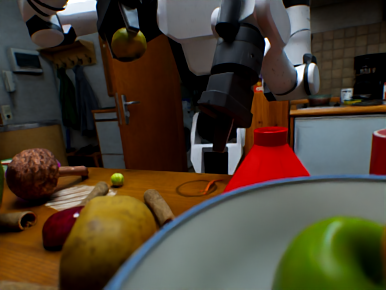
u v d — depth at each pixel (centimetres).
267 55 45.9
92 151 289.9
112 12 42.2
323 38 185.8
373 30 172.9
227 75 36.6
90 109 284.8
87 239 14.7
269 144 25.2
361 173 147.2
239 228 15.5
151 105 206.4
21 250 25.3
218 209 15.3
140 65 191.5
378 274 9.1
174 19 60.8
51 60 297.5
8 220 29.4
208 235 14.1
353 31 177.5
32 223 30.7
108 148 268.3
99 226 15.5
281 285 10.2
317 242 9.8
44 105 296.0
